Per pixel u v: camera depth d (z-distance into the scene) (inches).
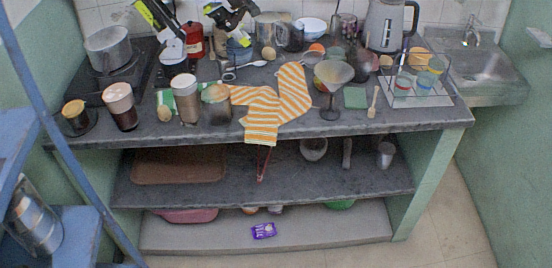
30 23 36.26
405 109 41.20
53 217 27.92
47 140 38.63
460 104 41.79
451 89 43.97
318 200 51.89
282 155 57.84
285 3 51.05
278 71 46.14
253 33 54.15
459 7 51.77
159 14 39.74
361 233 63.19
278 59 48.83
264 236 62.40
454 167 76.62
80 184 27.58
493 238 60.30
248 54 46.11
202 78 46.18
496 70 53.83
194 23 47.57
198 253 62.56
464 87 45.84
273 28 46.87
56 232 27.60
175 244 62.16
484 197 64.76
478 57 54.29
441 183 73.61
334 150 58.34
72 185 47.08
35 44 37.88
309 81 45.19
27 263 26.56
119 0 48.05
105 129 39.80
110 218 33.14
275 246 61.97
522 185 51.74
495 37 55.93
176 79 36.73
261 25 46.52
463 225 65.49
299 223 65.29
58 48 44.09
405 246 63.42
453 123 39.90
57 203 42.09
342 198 52.01
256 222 65.64
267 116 40.16
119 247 59.87
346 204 65.47
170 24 41.68
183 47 45.33
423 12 52.61
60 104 43.57
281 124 39.60
